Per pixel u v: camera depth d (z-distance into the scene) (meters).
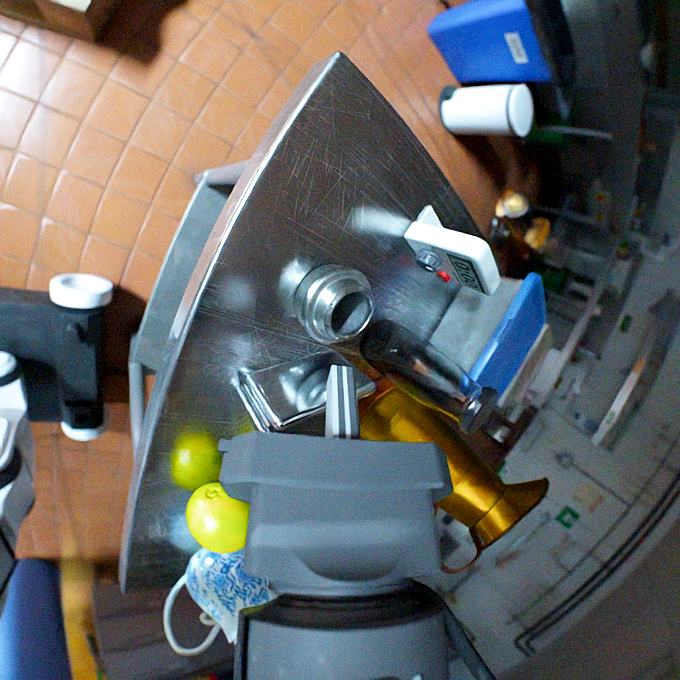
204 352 0.218
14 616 0.572
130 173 0.701
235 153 0.867
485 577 2.400
